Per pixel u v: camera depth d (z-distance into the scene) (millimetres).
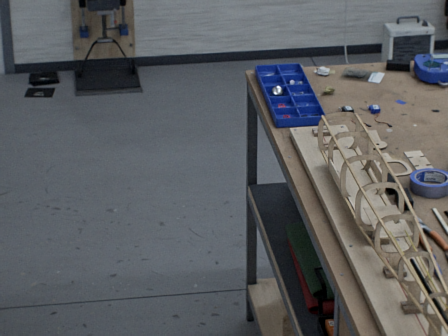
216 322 4046
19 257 4438
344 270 2654
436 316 2313
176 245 4508
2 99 5762
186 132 5410
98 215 4721
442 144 3228
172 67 6115
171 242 4528
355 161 2989
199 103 5702
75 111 5628
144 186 4940
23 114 5601
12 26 5955
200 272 4334
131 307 4132
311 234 2866
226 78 5978
